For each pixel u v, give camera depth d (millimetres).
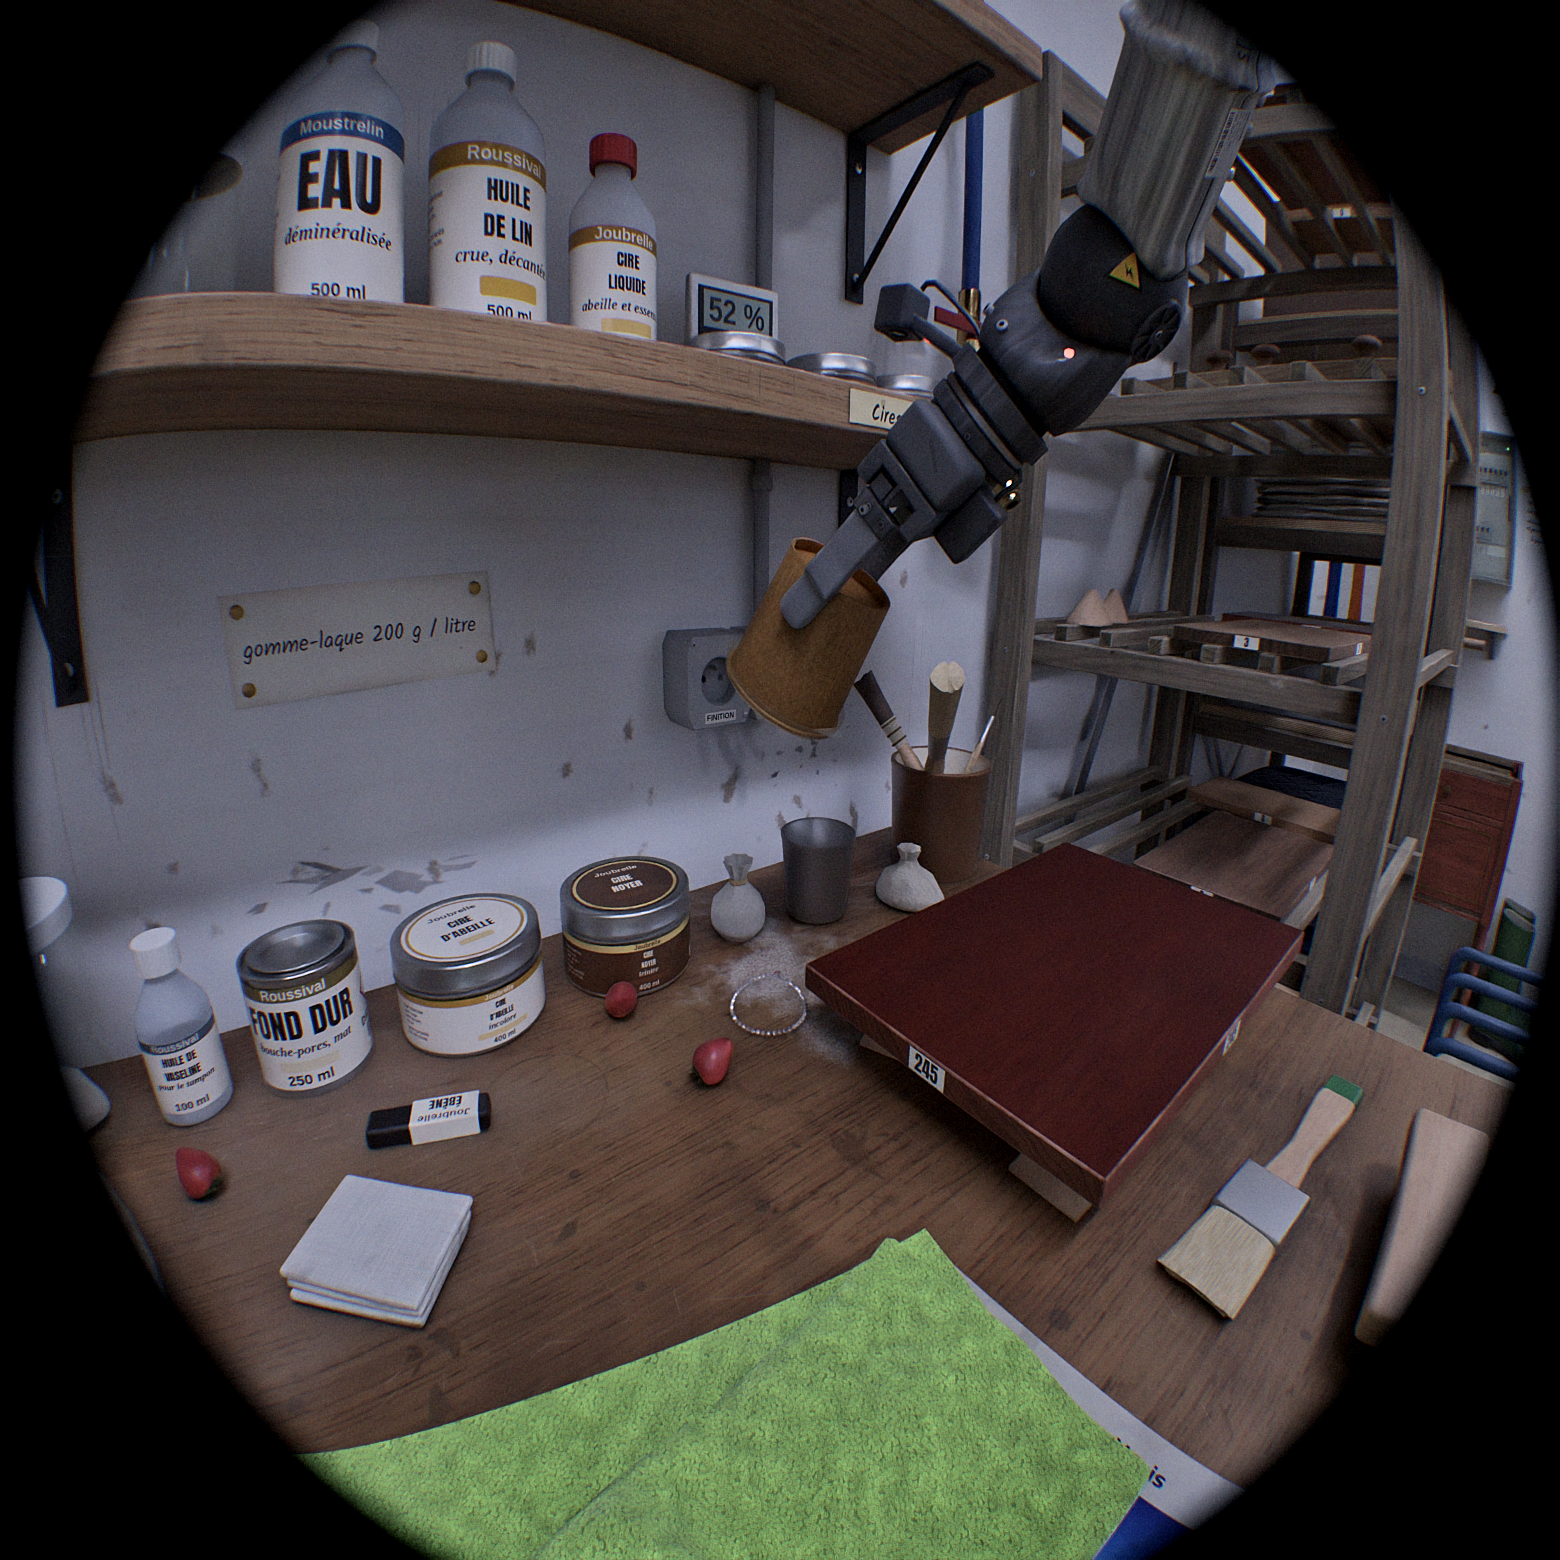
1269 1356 262
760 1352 275
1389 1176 345
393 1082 422
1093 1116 333
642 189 539
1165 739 1270
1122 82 251
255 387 304
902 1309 286
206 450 398
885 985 440
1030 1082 358
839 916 636
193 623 414
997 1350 264
